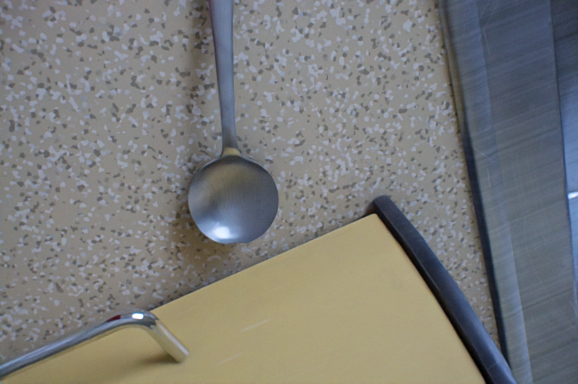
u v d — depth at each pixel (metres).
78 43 0.246
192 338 0.272
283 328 0.262
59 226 0.278
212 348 0.265
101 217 0.281
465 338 0.239
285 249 0.313
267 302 0.275
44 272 0.286
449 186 0.320
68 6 0.239
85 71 0.251
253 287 0.287
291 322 0.263
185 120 0.270
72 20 0.241
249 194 0.288
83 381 0.272
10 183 0.264
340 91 0.281
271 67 0.269
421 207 0.321
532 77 0.300
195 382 0.255
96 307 0.301
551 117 0.313
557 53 0.470
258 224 0.289
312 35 0.267
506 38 0.287
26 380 0.285
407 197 0.316
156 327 0.249
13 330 0.296
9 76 0.245
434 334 0.244
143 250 0.293
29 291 0.289
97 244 0.286
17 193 0.267
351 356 0.245
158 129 0.269
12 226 0.273
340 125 0.289
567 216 0.345
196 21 0.253
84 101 0.256
